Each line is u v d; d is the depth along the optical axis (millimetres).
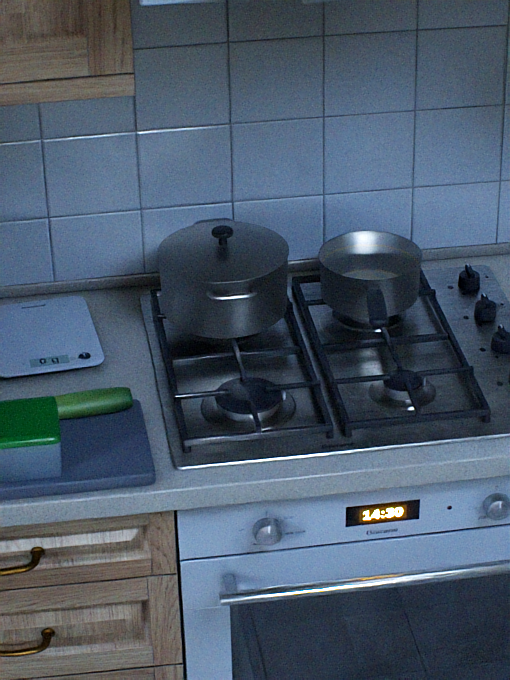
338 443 2517
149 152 2799
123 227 2869
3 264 2875
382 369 2684
